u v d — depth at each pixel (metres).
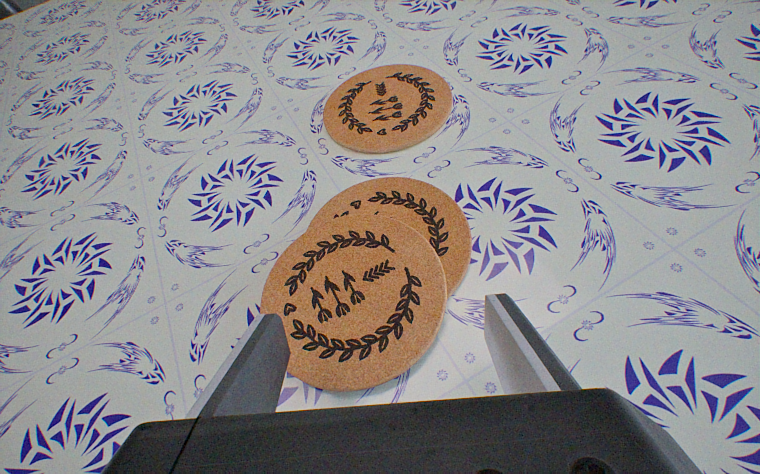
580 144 0.225
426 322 0.170
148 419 0.178
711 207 0.188
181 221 0.247
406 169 0.238
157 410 0.180
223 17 0.409
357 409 0.067
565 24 0.293
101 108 0.346
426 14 0.338
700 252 0.176
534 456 0.055
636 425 0.058
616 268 0.179
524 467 0.054
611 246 0.186
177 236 0.240
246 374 0.099
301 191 0.243
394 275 0.186
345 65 0.315
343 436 0.062
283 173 0.256
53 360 0.205
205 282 0.216
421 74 0.281
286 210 0.236
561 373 0.085
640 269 0.177
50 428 0.184
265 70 0.333
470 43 0.302
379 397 0.165
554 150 0.225
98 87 0.370
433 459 0.056
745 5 0.269
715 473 0.132
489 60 0.285
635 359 0.156
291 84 0.314
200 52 0.373
